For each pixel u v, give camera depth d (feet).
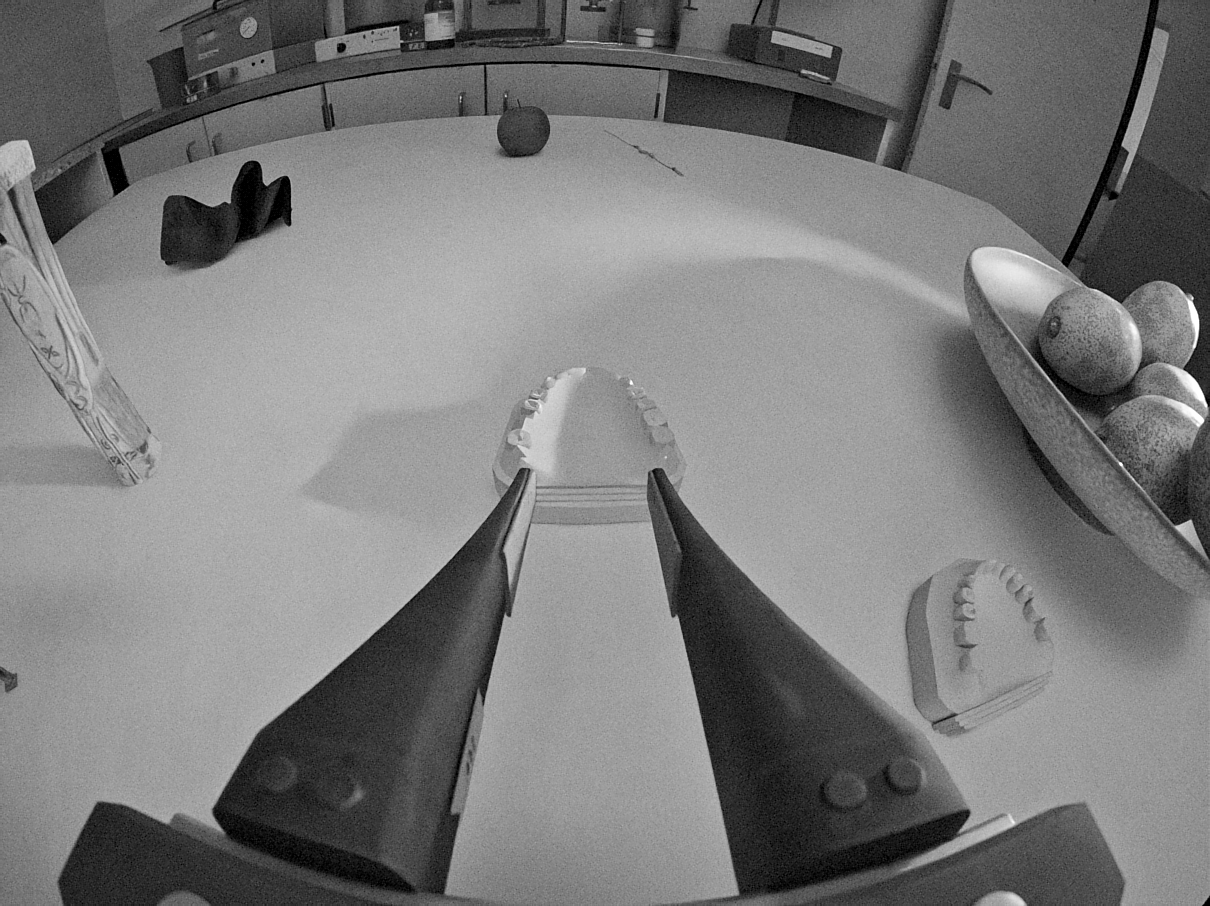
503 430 0.729
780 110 4.009
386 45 2.752
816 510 0.664
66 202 2.251
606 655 0.517
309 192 1.441
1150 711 0.384
